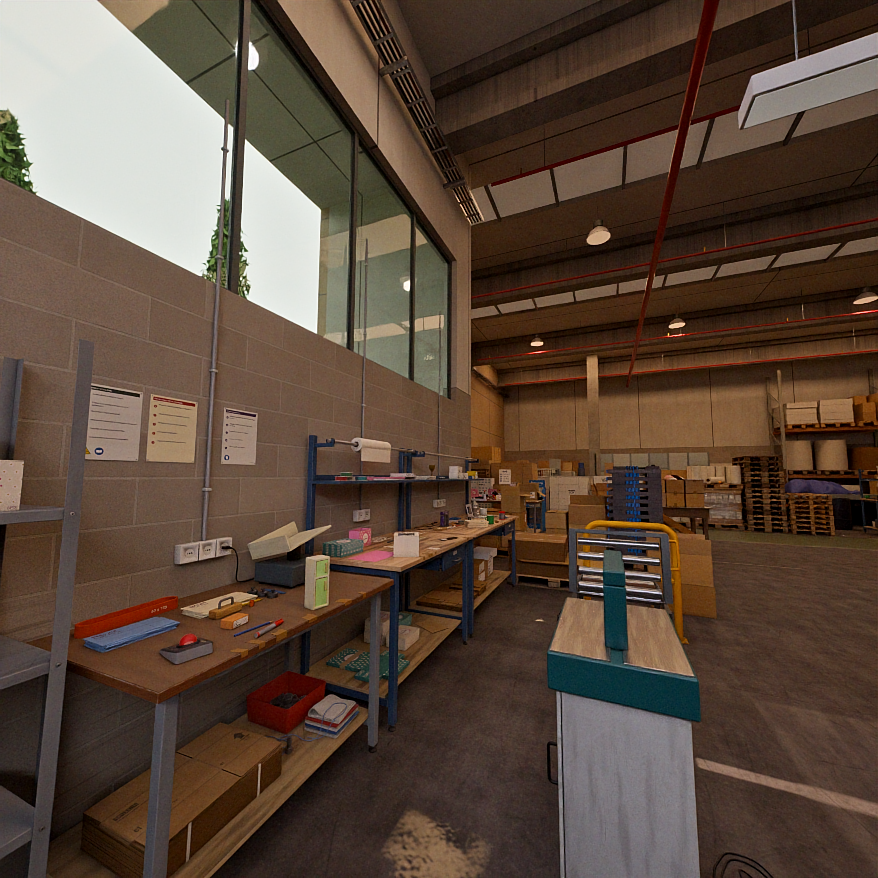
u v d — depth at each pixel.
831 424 12.928
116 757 1.548
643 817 1.139
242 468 2.105
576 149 5.640
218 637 1.340
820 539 8.999
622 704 1.158
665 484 7.400
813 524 9.702
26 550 1.325
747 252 6.898
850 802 1.709
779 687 2.624
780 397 13.259
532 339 12.951
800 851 1.483
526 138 5.460
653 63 3.771
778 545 8.141
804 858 1.456
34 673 0.998
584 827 1.198
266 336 2.280
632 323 11.724
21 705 1.307
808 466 12.972
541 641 3.305
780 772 1.872
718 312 10.863
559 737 1.247
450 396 5.160
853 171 6.059
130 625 1.392
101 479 1.522
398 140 3.860
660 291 9.911
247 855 1.446
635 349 11.383
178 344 1.809
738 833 1.551
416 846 1.481
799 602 4.418
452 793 1.725
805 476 12.840
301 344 2.541
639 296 10.187
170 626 1.412
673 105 4.982
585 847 1.193
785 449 13.094
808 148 5.635
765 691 2.572
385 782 1.784
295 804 1.665
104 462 1.533
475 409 14.222
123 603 1.580
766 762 1.935
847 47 0.990
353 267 3.224
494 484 10.527
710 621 3.803
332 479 2.733
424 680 2.665
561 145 5.573
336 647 2.779
